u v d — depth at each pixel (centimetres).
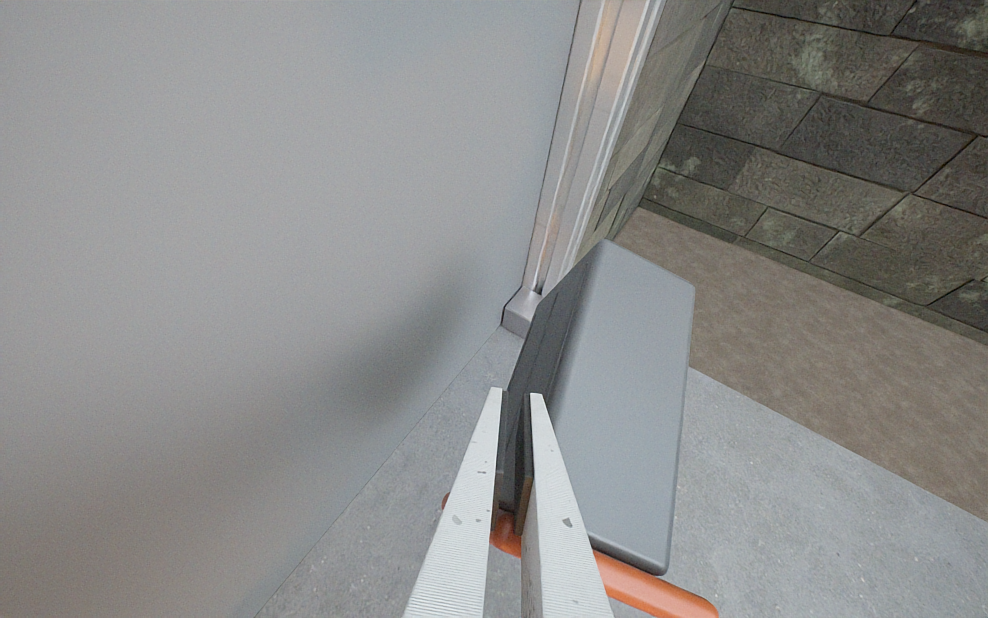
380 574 25.9
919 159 127.3
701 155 164.6
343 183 12.9
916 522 30.4
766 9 125.2
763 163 153.6
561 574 5.4
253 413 14.7
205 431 13.1
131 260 8.7
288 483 19.6
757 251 177.7
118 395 10.0
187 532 14.9
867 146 132.6
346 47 10.6
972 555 29.1
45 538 10.2
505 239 29.2
